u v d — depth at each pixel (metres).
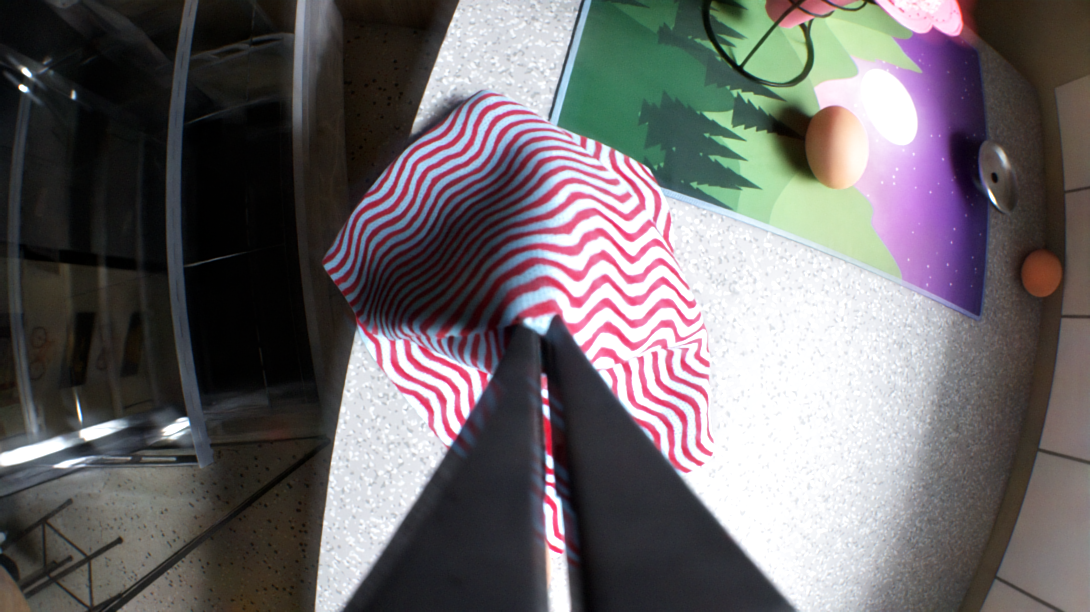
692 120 0.261
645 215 0.206
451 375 0.252
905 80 0.278
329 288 0.798
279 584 1.110
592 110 0.256
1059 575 0.208
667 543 0.062
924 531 0.286
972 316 0.285
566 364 0.107
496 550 0.062
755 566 0.057
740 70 0.262
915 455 0.283
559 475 0.090
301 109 0.690
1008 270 0.293
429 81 0.250
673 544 0.062
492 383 0.100
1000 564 0.275
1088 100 0.240
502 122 0.218
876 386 0.278
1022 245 0.296
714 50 0.263
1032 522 0.258
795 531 0.273
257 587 1.103
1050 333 0.292
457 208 0.206
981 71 0.289
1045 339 0.297
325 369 0.705
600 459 0.079
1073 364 0.257
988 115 0.292
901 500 0.282
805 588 0.275
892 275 0.275
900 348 0.279
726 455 0.267
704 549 0.061
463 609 0.053
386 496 0.250
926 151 0.279
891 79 0.276
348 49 1.118
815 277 0.272
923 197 0.279
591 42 0.256
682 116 0.261
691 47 0.261
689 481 0.265
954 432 0.287
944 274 0.281
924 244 0.279
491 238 0.168
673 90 0.260
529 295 0.134
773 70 0.266
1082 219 0.259
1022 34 0.318
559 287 0.141
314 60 0.748
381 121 1.130
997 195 0.267
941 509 0.288
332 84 0.884
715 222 0.265
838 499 0.276
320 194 0.793
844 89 0.272
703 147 0.262
